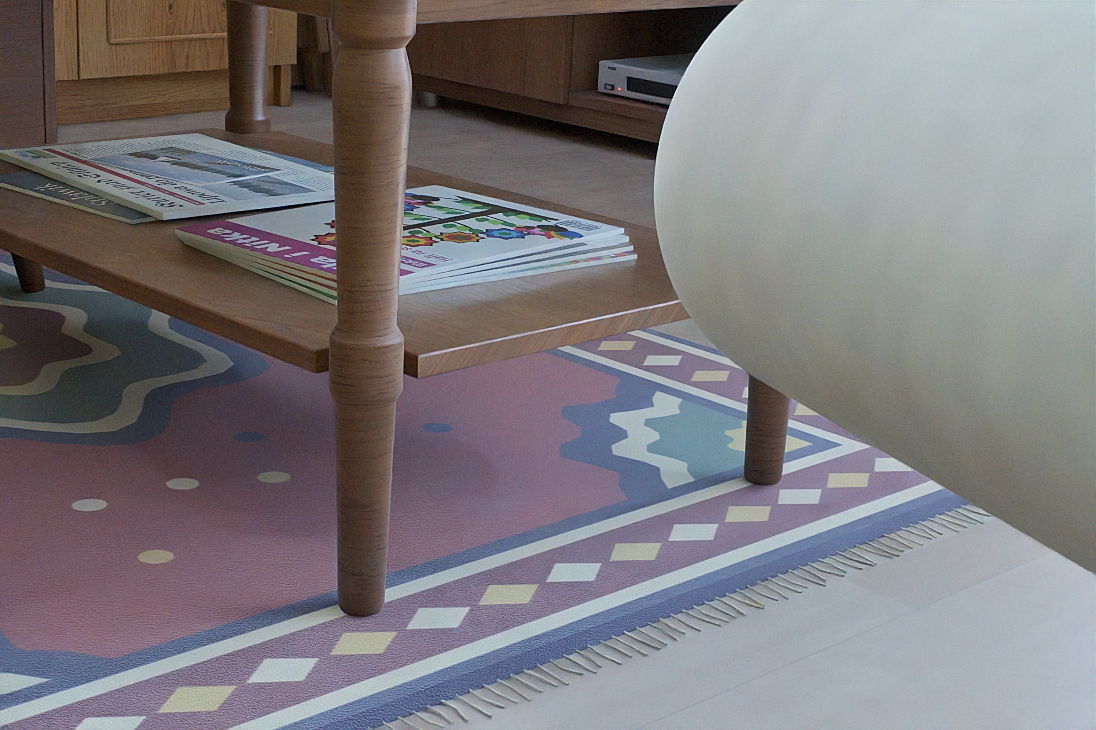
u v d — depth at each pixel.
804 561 1.351
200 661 1.144
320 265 1.325
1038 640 1.246
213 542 1.322
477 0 1.161
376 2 1.093
